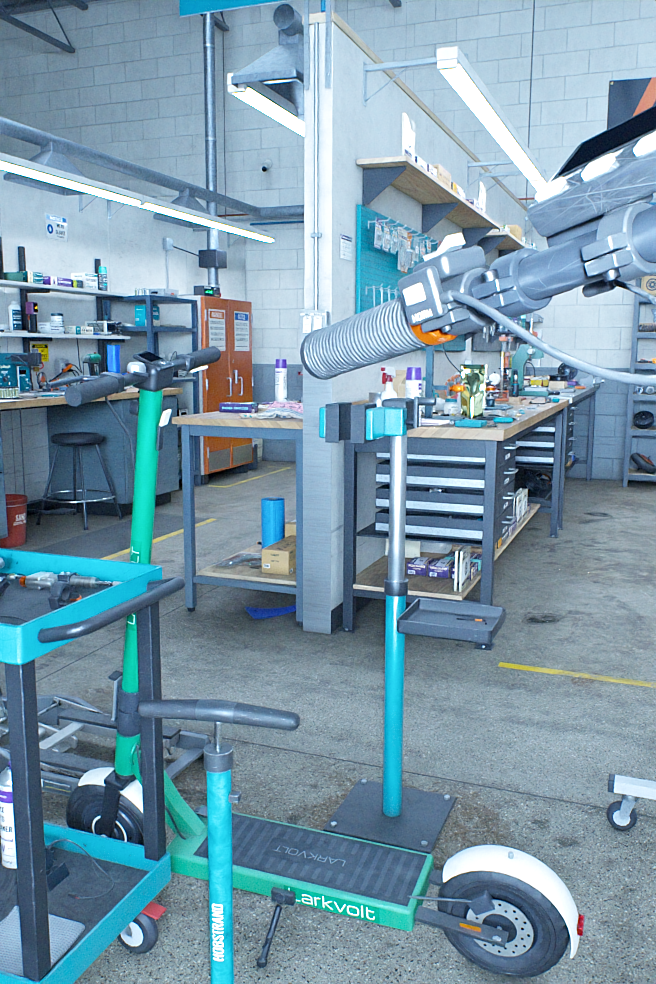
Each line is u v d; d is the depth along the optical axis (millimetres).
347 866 1749
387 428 1836
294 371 9184
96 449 6012
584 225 420
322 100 3357
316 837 1837
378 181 3697
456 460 3510
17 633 1292
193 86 9106
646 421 7651
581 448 8244
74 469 6145
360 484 3947
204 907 1880
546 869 1610
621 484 7899
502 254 6665
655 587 4453
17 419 6109
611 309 7961
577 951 1748
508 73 7972
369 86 3722
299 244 8950
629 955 1738
